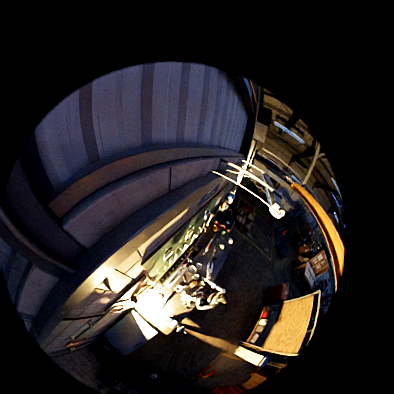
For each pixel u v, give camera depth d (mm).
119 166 203
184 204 394
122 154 233
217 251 1772
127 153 235
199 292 1297
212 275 1515
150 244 547
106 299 483
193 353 1160
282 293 1232
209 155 490
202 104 241
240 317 1630
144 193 295
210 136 571
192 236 1313
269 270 2337
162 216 321
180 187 414
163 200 354
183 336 1476
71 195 142
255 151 2447
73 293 154
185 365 915
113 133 184
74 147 126
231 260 2601
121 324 970
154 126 259
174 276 1465
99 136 157
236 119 512
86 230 198
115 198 224
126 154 225
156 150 247
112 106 85
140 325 1009
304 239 2278
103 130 149
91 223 202
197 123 387
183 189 406
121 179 234
